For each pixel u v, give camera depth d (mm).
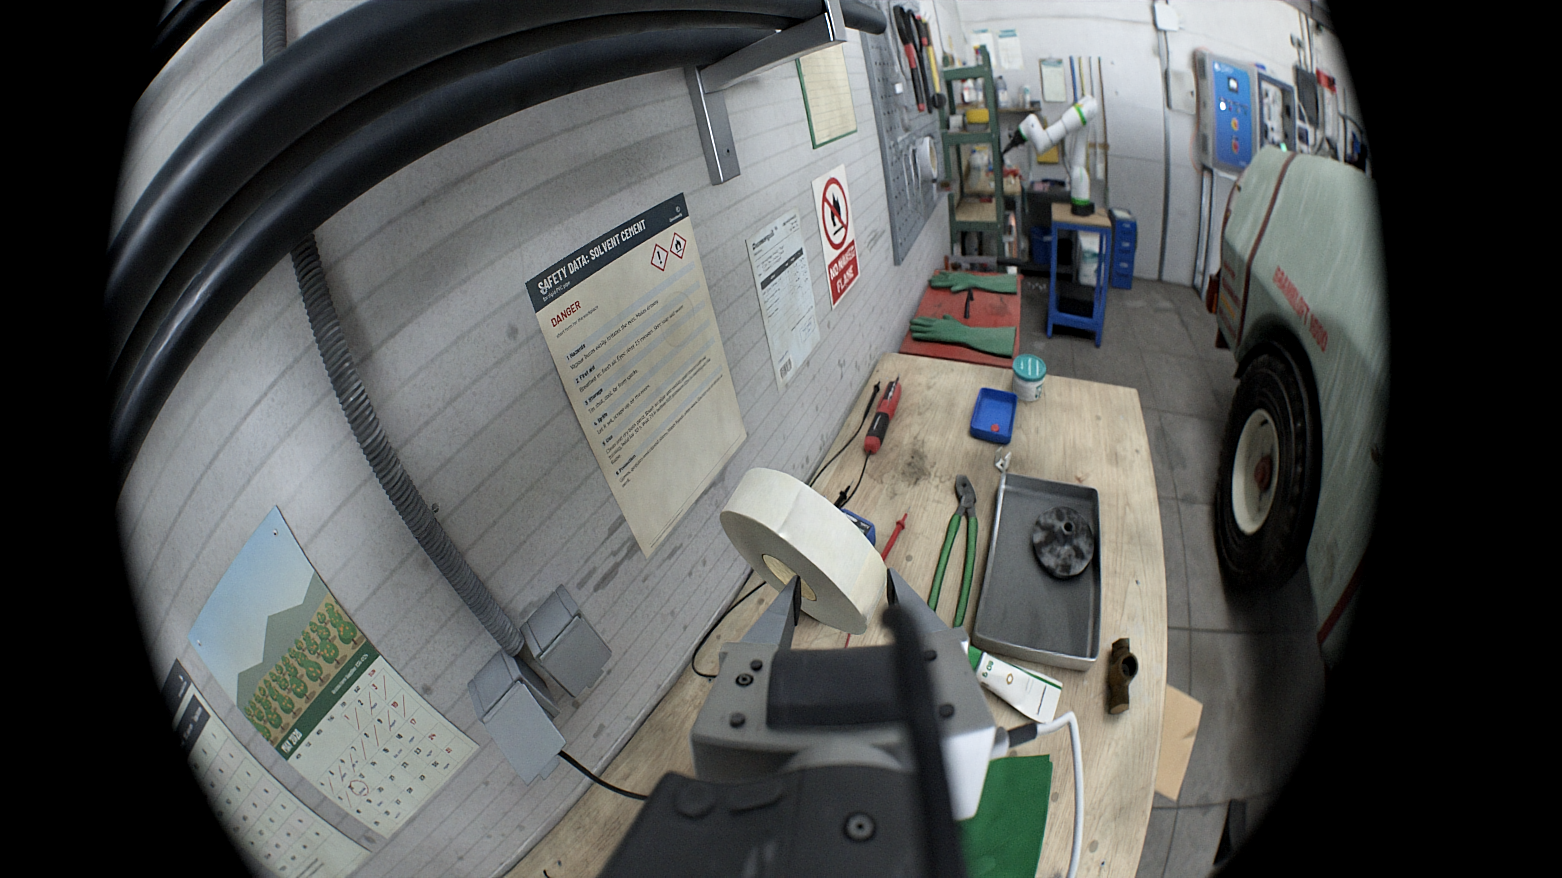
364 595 178
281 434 126
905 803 60
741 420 548
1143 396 1394
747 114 505
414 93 109
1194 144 1318
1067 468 508
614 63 272
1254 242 458
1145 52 1383
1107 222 1569
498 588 287
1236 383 942
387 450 187
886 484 654
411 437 225
